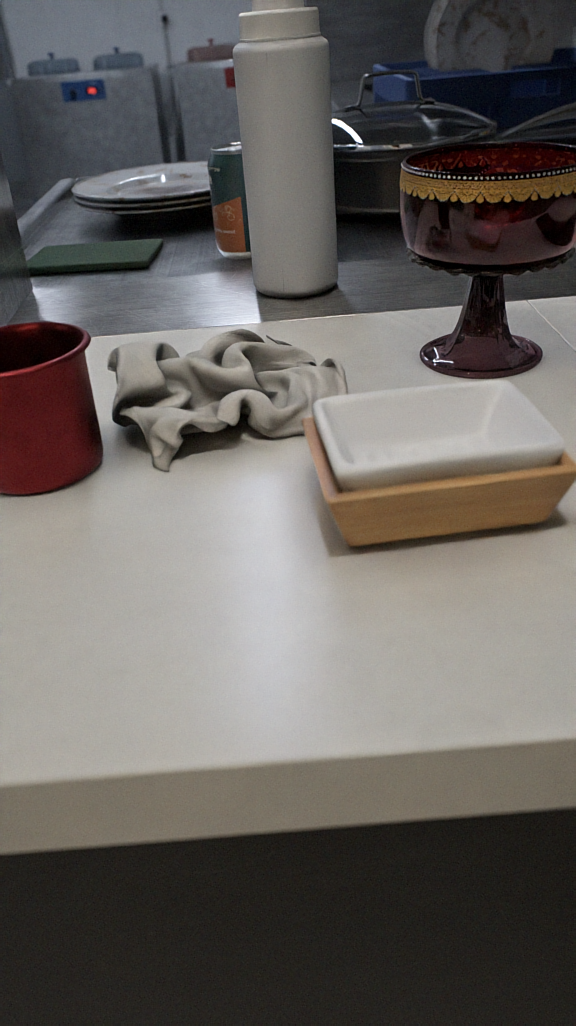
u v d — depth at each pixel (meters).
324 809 0.322
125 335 0.732
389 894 0.383
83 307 0.813
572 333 0.655
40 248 1.060
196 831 0.325
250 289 0.823
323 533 0.436
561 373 0.590
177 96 5.498
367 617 0.374
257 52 0.678
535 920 0.398
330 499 0.393
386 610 0.378
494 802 0.323
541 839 0.367
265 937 0.397
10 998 0.416
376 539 0.417
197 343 0.700
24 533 0.459
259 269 0.782
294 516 0.453
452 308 0.728
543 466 0.403
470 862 0.373
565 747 0.309
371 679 0.340
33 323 0.520
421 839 0.364
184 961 0.405
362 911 0.389
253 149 0.723
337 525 0.442
